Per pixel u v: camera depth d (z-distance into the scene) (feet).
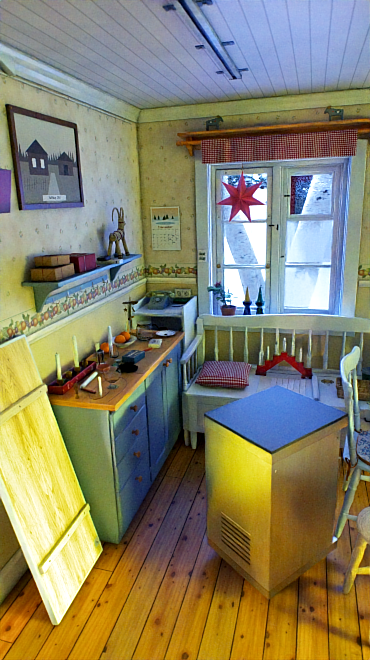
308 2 5.189
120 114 10.214
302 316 10.958
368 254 10.613
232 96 9.919
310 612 6.503
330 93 9.753
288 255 11.688
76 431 7.353
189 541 7.929
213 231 11.626
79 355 8.951
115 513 7.610
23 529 6.145
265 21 5.710
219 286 11.725
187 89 9.134
